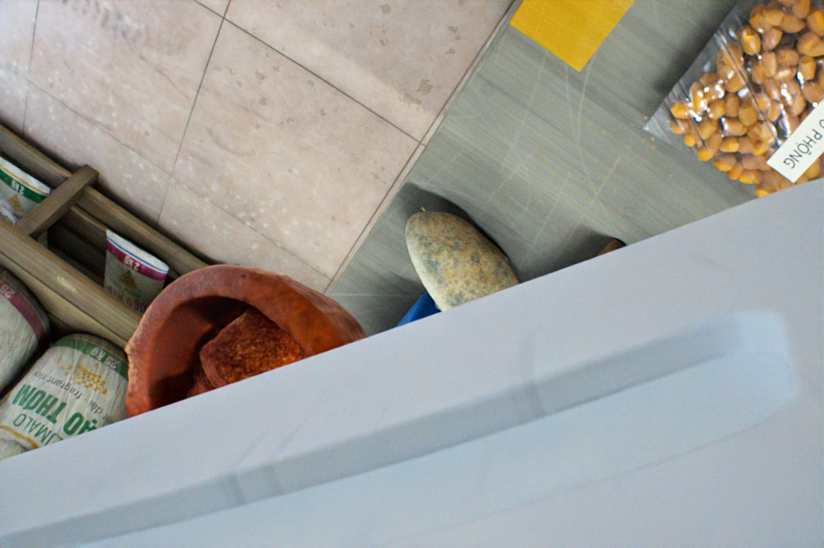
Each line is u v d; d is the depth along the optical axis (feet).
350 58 4.120
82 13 4.534
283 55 4.255
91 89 4.959
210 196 5.244
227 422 0.203
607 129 1.226
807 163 1.013
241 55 4.353
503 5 3.605
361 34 3.994
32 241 4.821
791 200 0.199
